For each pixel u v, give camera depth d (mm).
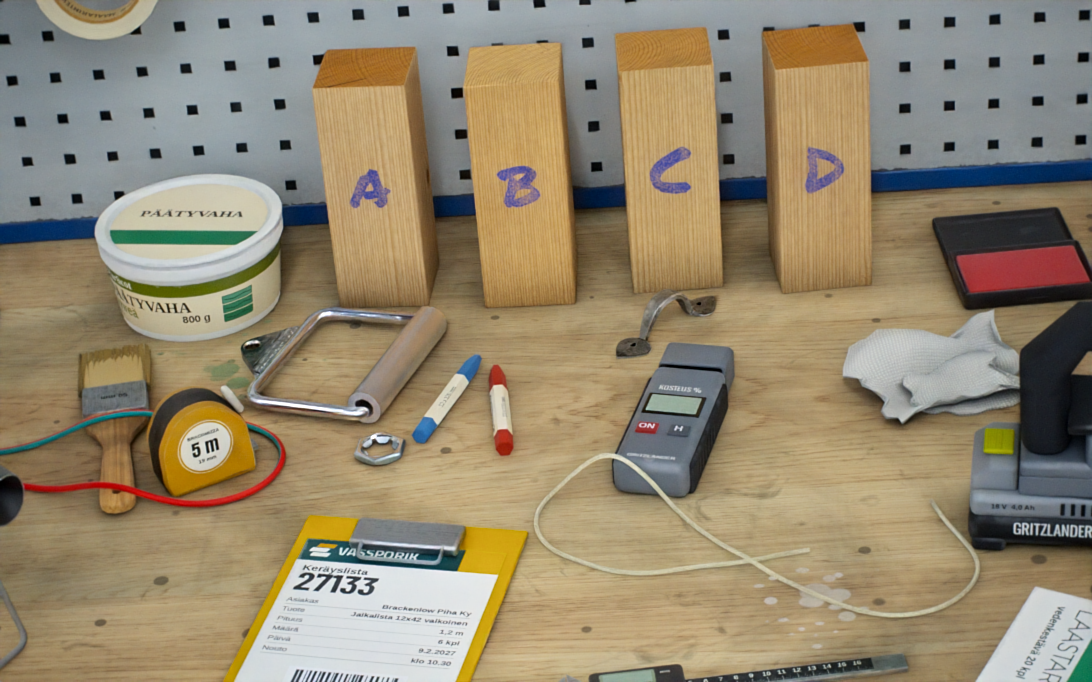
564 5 2130
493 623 1727
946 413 1908
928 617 1697
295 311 2111
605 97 2174
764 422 1916
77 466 1933
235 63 2162
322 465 1910
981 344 1959
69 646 1738
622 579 1760
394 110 2011
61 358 2074
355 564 1790
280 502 1871
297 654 1706
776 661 1669
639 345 2018
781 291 2079
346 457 1917
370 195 2052
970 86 2163
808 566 1756
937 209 2181
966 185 2210
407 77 2014
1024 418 1717
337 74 2027
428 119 2187
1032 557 1745
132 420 1958
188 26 2144
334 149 2033
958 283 2049
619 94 2028
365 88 2003
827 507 1815
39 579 1809
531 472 1881
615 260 2145
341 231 2072
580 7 2131
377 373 1963
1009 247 2086
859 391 1943
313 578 1779
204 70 2165
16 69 2167
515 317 2076
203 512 1867
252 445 1915
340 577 1778
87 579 1805
